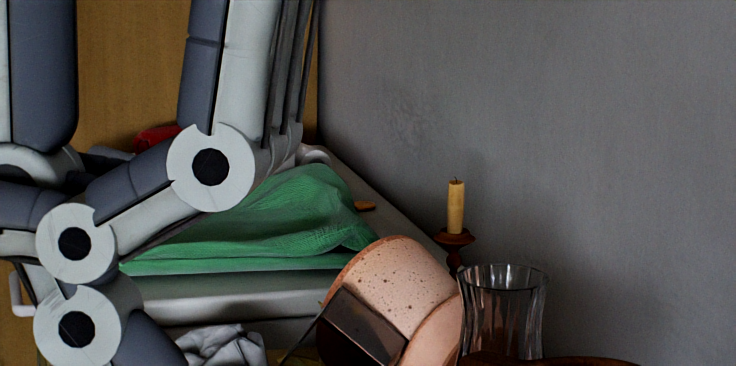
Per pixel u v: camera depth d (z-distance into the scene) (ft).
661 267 3.910
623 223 4.125
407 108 6.116
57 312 1.327
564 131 4.503
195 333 4.462
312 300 5.033
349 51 7.001
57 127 1.313
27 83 1.291
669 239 3.856
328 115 7.481
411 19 5.997
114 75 7.199
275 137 1.300
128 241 1.227
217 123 1.188
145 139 6.765
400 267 4.172
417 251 4.262
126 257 1.250
